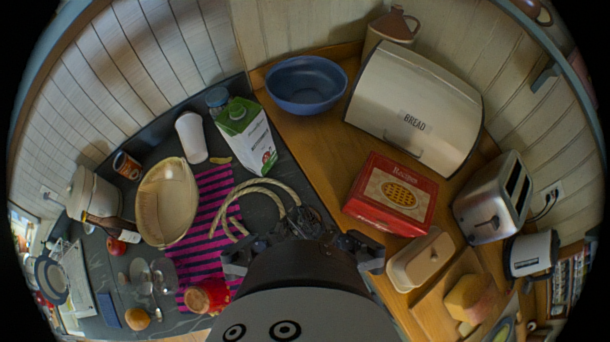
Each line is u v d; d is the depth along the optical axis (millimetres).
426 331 292
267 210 453
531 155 304
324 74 582
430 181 344
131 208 447
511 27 167
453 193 459
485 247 383
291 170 495
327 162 503
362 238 164
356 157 508
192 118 482
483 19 244
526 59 184
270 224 439
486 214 300
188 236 419
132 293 334
